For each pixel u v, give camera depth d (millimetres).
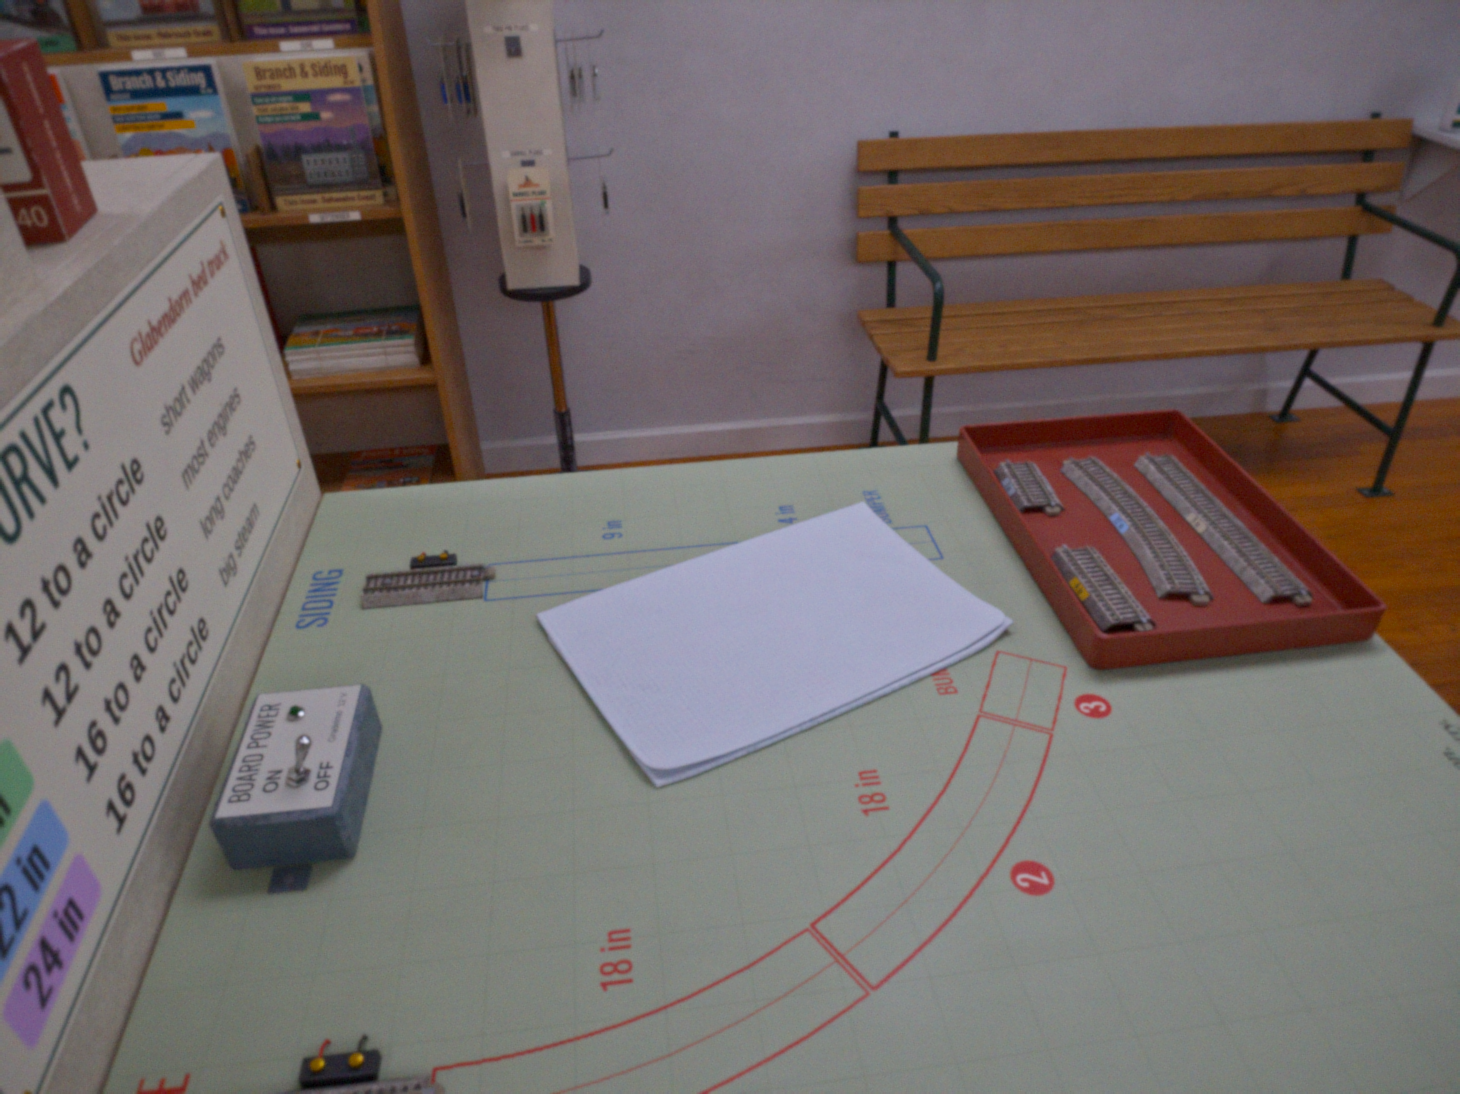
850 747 706
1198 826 642
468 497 988
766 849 635
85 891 522
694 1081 516
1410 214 2600
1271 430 2802
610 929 590
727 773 688
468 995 557
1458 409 2886
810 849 635
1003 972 562
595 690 748
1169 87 2335
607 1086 514
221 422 762
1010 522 898
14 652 482
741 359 2607
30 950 471
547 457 2688
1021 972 562
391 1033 540
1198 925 583
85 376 570
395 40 1944
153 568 633
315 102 1887
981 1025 537
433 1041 536
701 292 2488
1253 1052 520
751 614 818
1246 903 594
